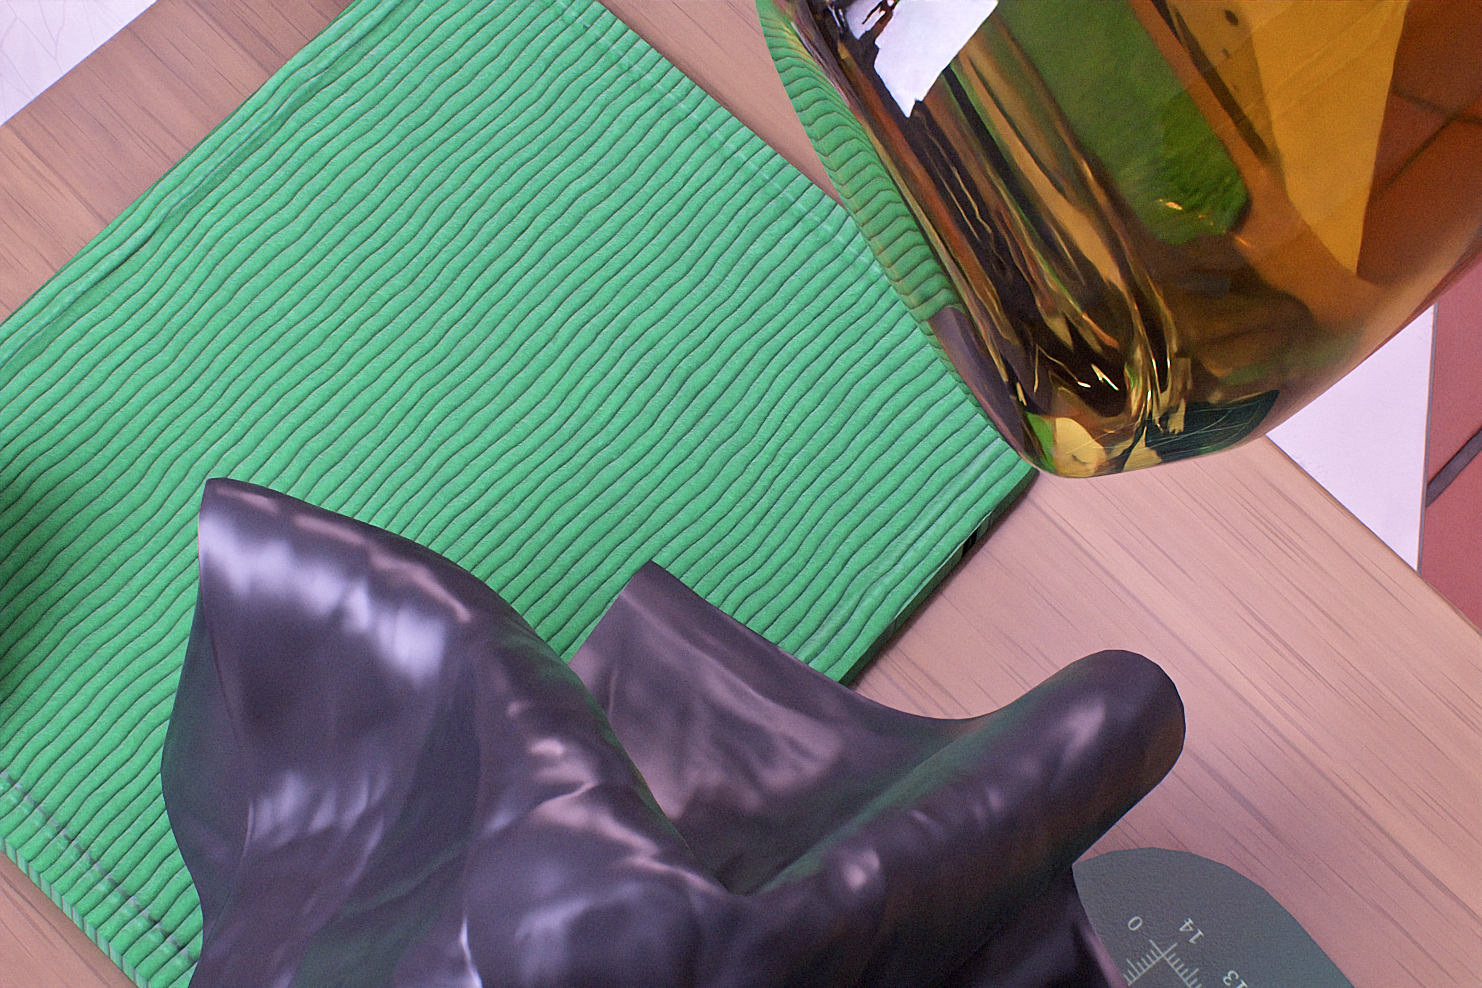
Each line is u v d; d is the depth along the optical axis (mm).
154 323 748
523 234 763
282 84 776
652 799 623
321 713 662
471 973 615
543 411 744
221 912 671
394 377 745
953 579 737
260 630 663
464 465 737
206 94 779
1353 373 1322
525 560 728
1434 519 1898
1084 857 711
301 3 792
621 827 615
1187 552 743
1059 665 730
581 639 721
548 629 721
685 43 793
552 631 721
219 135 769
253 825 675
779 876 623
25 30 975
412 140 772
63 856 693
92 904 689
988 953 692
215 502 669
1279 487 752
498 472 737
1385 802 721
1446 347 1947
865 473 742
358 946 633
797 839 686
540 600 724
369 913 638
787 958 615
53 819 696
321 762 664
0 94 1001
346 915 642
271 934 655
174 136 774
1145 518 746
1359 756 725
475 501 733
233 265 755
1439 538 1893
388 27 785
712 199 770
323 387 743
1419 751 726
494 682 636
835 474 742
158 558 723
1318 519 749
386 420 741
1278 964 700
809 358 754
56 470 731
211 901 687
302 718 664
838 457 743
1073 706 664
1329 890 711
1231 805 718
